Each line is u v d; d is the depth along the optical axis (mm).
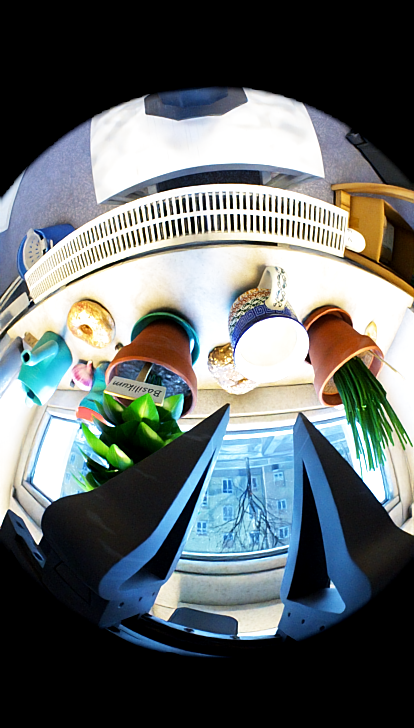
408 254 243
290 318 136
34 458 234
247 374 190
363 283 173
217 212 193
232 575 124
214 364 275
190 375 180
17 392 249
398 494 121
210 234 220
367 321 221
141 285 202
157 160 130
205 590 103
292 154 105
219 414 63
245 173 385
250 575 119
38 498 155
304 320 238
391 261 393
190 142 106
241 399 335
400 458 167
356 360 172
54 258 195
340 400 217
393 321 205
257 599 82
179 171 161
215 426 56
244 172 381
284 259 175
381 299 182
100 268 403
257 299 161
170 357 165
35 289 227
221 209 189
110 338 237
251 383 280
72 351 279
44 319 214
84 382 277
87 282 185
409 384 188
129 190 182
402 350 210
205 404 333
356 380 149
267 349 233
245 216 258
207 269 191
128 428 115
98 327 209
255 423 304
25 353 103
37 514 121
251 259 180
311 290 201
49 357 217
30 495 146
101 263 235
